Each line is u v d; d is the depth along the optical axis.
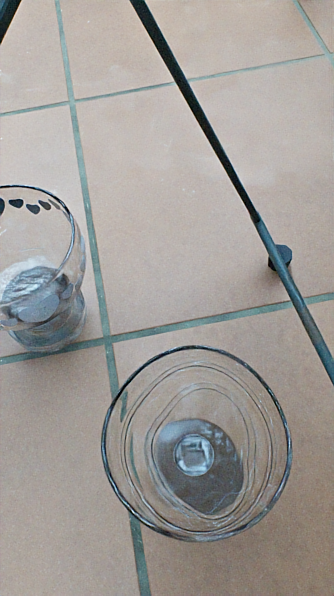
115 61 0.591
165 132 0.521
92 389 0.381
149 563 0.317
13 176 0.505
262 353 0.386
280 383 0.372
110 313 0.414
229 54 0.581
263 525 0.324
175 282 0.425
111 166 0.501
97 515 0.334
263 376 0.376
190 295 0.417
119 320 0.410
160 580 0.312
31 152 0.521
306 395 0.366
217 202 0.467
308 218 0.450
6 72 0.595
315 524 0.322
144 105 0.546
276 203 0.461
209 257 0.436
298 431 0.353
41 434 0.366
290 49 0.578
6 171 0.509
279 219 0.452
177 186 0.481
